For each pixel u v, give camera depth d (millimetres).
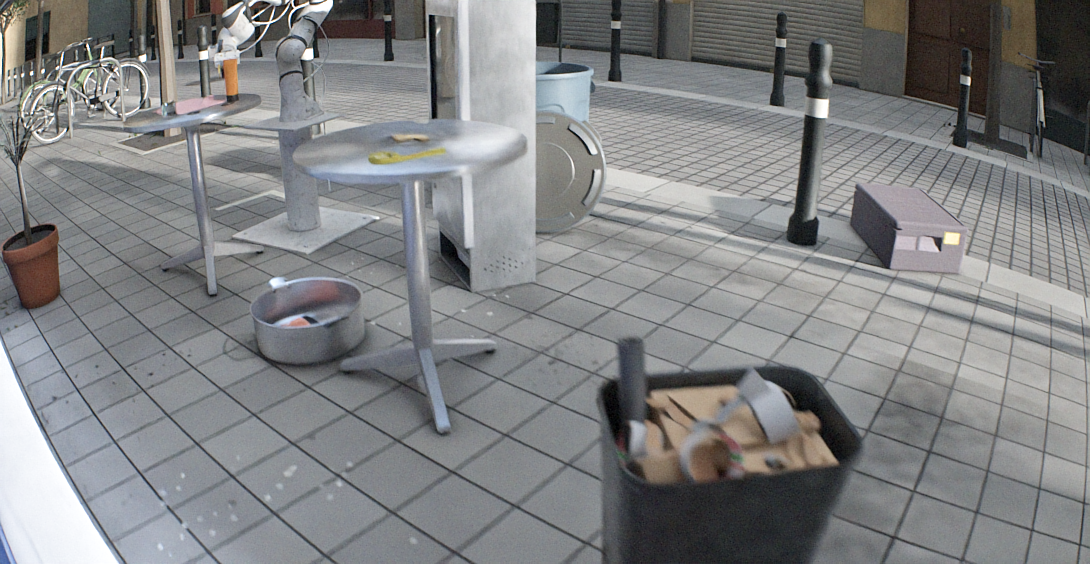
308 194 3198
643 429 1108
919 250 2841
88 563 749
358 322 2272
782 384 1228
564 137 3143
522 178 2571
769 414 1048
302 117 3048
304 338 2131
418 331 1994
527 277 2745
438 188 2765
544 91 3111
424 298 1956
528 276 2745
